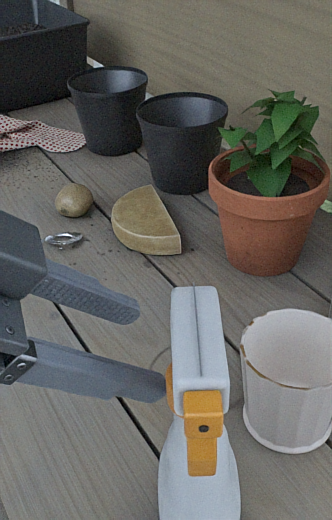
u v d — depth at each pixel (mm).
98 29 1216
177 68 988
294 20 705
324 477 442
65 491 442
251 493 434
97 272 663
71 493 440
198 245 698
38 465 461
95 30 1232
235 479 341
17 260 234
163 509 334
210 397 230
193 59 934
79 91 831
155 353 555
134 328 585
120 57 1170
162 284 640
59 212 751
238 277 645
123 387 295
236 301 612
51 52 1035
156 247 672
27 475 454
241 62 826
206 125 720
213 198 604
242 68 829
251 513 421
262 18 754
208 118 813
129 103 845
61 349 269
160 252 676
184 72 972
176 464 317
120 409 503
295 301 608
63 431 487
